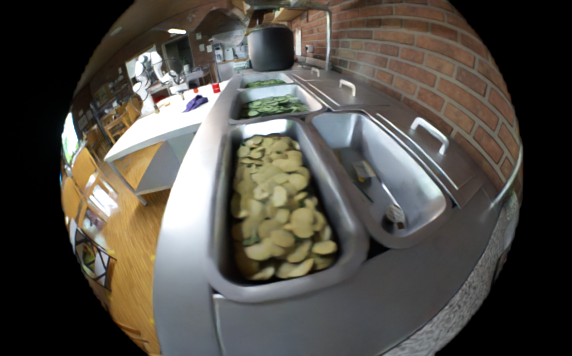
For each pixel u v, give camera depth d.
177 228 0.150
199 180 0.206
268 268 0.149
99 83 1.866
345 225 0.163
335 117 0.348
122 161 1.797
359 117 0.348
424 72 0.320
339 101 0.394
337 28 0.676
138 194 1.039
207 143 0.277
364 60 0.588
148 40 2.157
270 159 0.258
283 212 0.190
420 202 0.211
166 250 0.128
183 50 5.035
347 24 0.578
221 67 3.277
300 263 0.152
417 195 0.218
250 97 0.558
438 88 0.293
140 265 0.736
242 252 0.159
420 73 0.338
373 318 0.083
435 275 0.095
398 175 0.261
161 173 1.189
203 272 0.118
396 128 0.293
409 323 0.069
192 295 0.099
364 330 0.077
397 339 0.060
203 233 0.148
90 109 2.017
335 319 0.089
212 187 0.191
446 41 0.180
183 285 0.104
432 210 0.180
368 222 0.150
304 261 0.153
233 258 0.167
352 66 0.696
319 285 0.110
